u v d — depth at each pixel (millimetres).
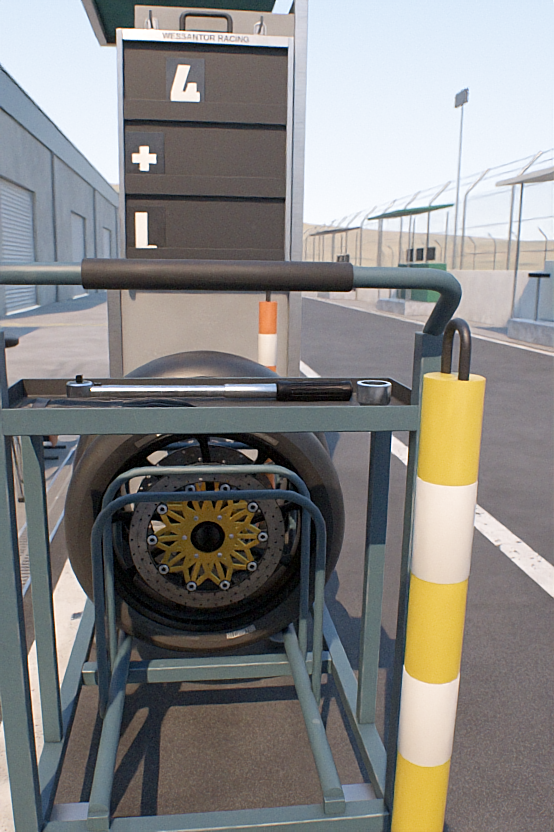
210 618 1492
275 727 1531
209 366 1587
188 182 2050
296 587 1471
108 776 1058
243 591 1438
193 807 1289
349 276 767
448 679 620
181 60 1987
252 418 879
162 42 1968
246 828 1014
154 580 1407
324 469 1409
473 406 566
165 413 864
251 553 1479
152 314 2188
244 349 2248
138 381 1096
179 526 1390
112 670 1411
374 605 1203
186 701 1620
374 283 778
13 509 885
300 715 1575
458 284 805
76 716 1552
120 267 737
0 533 870
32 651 1814
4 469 854
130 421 861
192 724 1536
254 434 1370
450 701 627
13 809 960
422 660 618
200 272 747
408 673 634
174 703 1611
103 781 1043
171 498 1180
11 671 913
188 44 1984
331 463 1438
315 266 765
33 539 1103
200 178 2052
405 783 652
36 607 1129
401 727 651
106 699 1250
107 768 1073
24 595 2131
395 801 670
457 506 581
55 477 3338
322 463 1408
